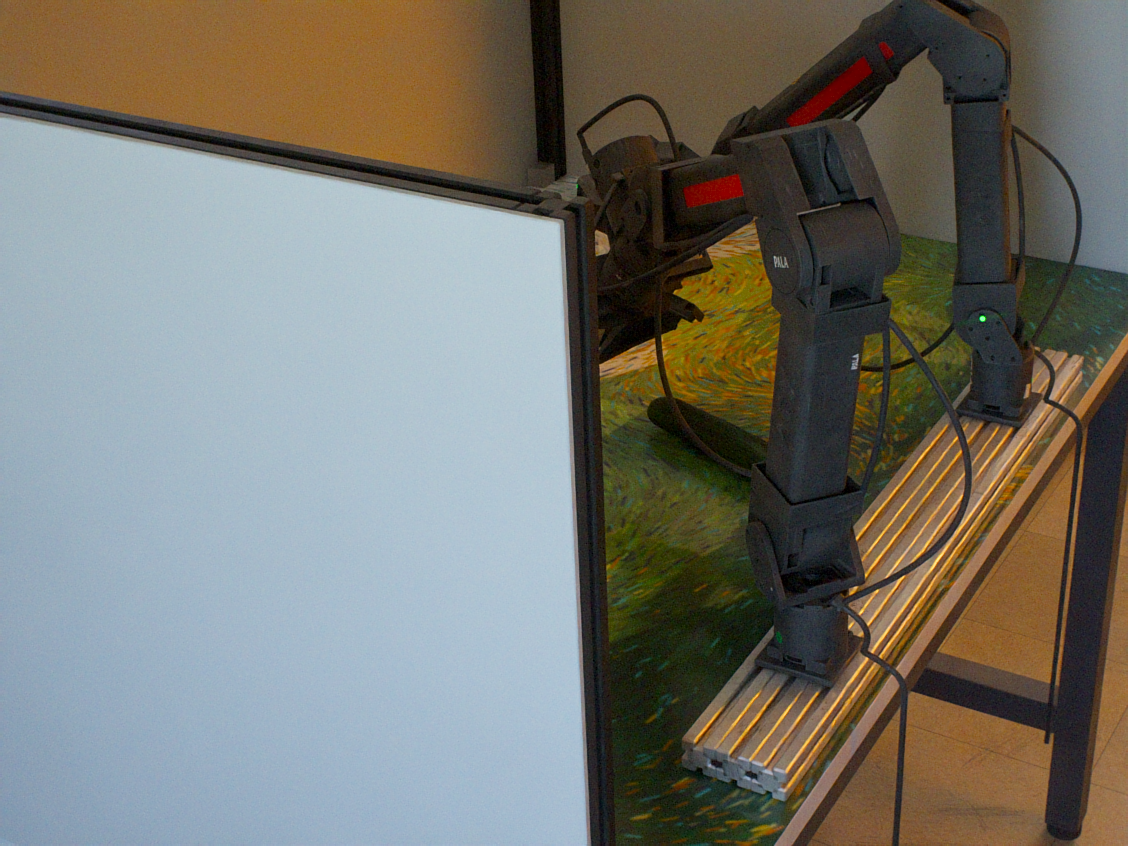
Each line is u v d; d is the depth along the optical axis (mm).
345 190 952
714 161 1437
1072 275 2238
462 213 919
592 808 1076
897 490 1768
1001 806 2659
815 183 1358
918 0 1677
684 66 2424
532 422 956
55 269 1097
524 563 1004
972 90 1704
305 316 1007
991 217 1775
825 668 1504
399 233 946
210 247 1021
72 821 1362
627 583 1698
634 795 1440
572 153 2576
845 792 2699
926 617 1632
